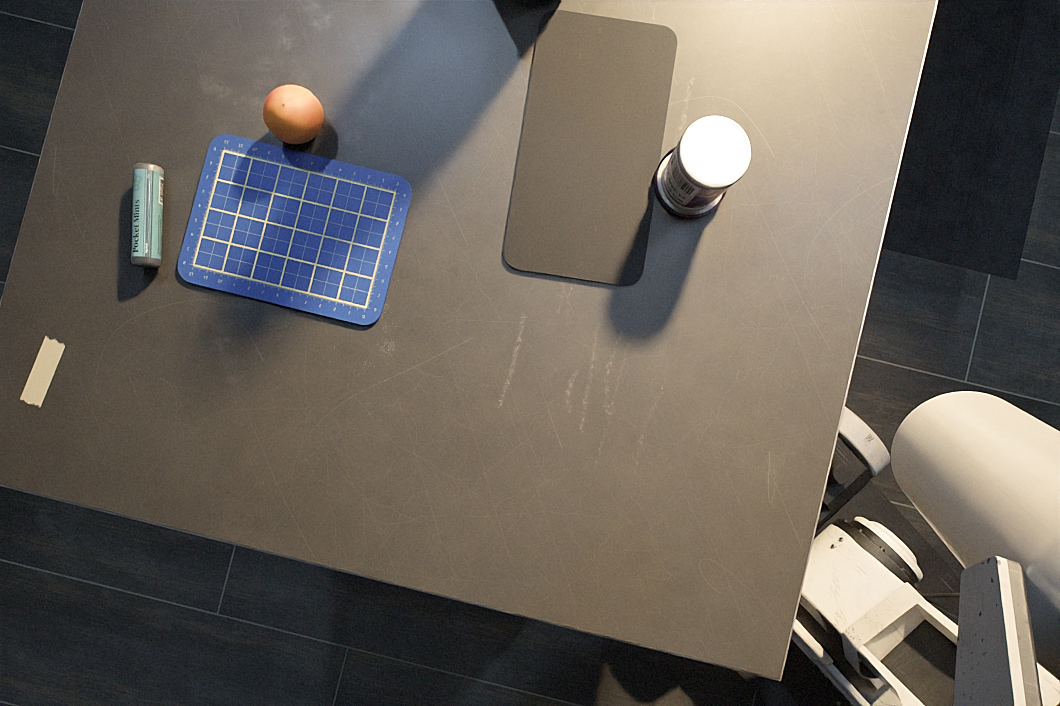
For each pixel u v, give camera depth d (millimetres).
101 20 567
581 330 557
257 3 568
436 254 560
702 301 558
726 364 556
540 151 559
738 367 556
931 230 1482
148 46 566
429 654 1454
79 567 1463
